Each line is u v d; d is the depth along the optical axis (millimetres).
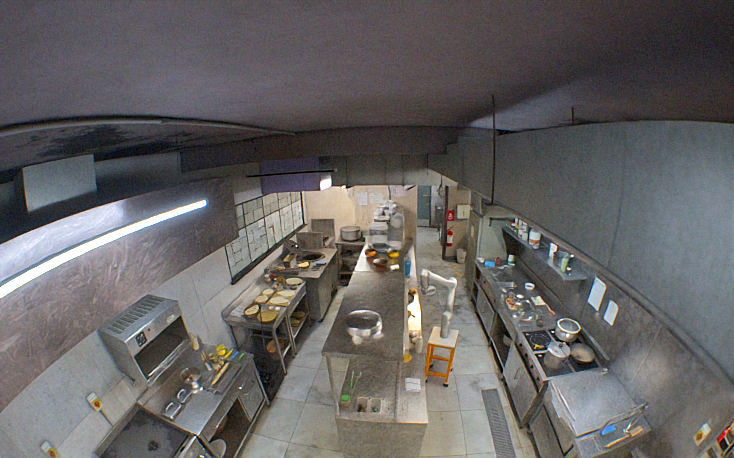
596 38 245
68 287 640
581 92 553
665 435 693
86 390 1012
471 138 1382
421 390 1988
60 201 769
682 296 161
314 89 776
